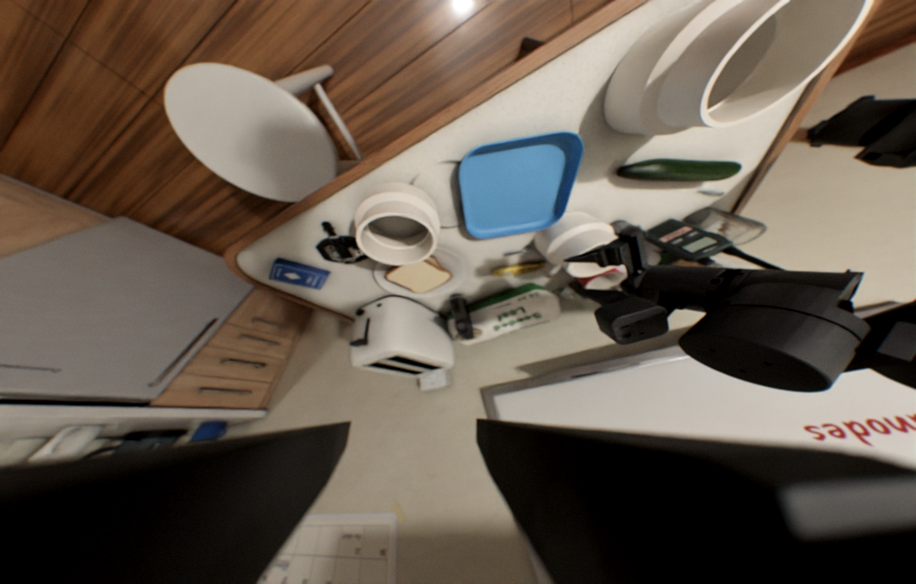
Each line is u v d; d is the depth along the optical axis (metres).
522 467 0.053
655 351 0.424
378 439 0.618
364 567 0.444
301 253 0.401
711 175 0.332
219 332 0.962
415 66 0.659
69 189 0.814
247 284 1.139
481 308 0.573
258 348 1.053
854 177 0.523
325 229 0.349
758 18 0.152
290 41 0.591
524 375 0.557
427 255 0.302
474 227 0.396
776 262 0.479
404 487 0.509
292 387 0.963
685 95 0.196
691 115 0.204
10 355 0.554
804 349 0.119
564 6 0.599
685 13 0.192
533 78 0.239
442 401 0.609
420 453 0.543
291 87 0.464
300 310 1.356
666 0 0.205
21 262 0.638
